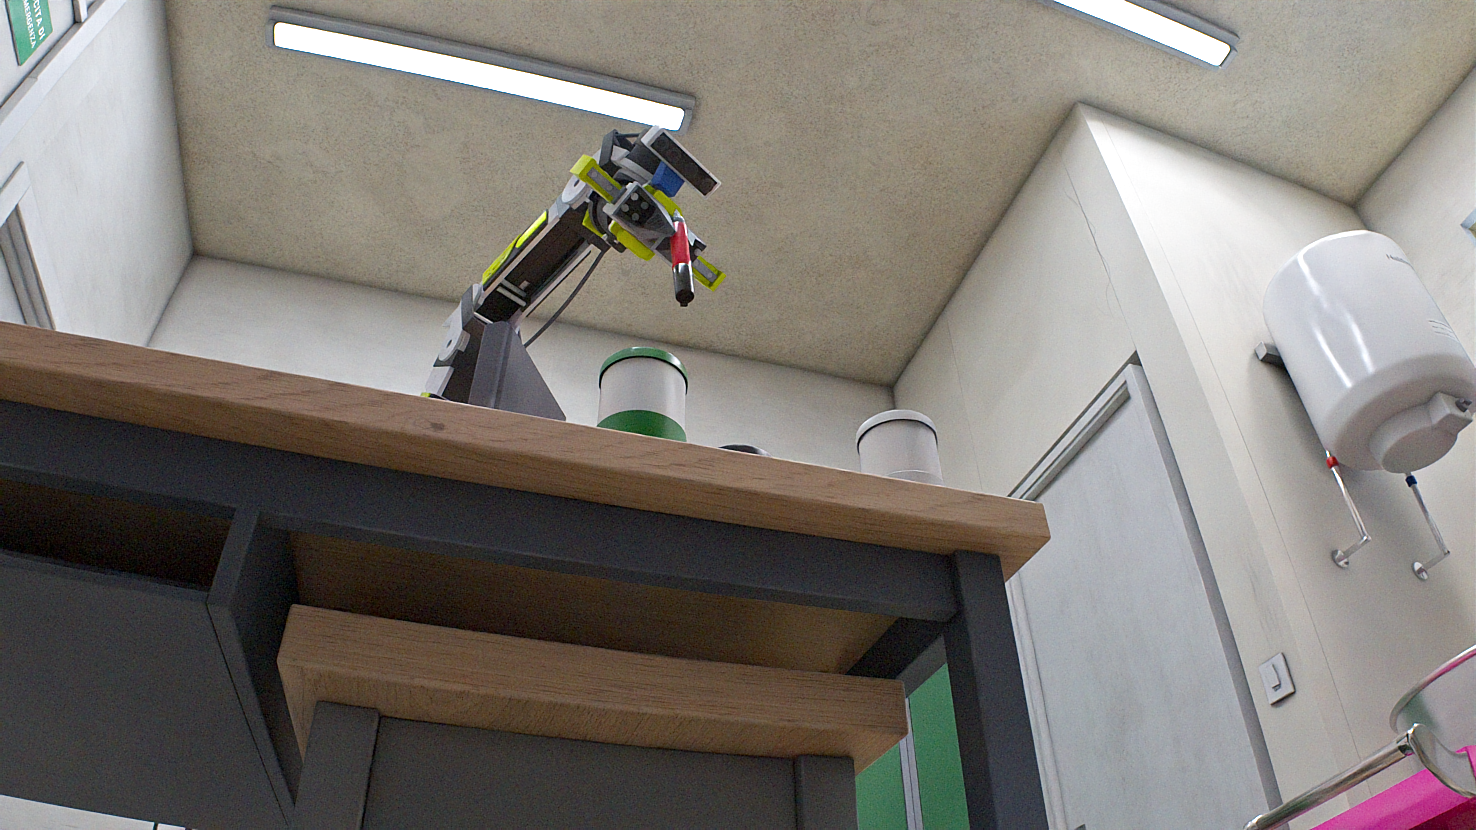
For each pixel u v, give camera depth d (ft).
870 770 7.647
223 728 2.256
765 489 2.194
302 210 9.929
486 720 2.111
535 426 2.090
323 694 1.992
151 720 2.225
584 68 8.835
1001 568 2.413
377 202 9.925
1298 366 6.804
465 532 2.022
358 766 1.957
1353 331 6.321
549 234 3.659
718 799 2.230
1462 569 6.728
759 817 2.234
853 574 2.293
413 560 2.364
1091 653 7.761
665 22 8.502
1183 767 6.436
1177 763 6.504
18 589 1.683
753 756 2.330
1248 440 6.709
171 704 2.136
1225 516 6.438
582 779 2.153
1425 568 6.424
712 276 3.214
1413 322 6.131
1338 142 9.668
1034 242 9.715
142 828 6.730
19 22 5.508
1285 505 6.396
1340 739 5.223
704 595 2.546
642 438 2.168
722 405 11.551
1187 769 6.393
